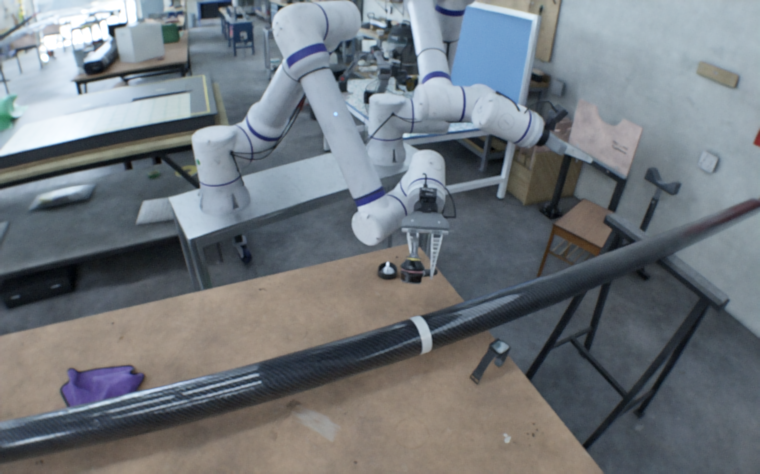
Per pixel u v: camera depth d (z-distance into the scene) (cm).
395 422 88.7
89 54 945.2
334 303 118.5
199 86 264.2
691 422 183.4
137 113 218.2
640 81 285.5
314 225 313.2
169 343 101.0
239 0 1536.0
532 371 199.3
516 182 363.1
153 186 287.3
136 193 278.0
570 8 326.3
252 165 391.4
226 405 78.2
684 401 194.6
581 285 114.4
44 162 184.5
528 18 278.7
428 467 80.1
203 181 141.1
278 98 130.1
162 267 262.0
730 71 218.7
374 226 107.4
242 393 79.3
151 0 1380.3
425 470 79.6
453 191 329.4
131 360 94.9
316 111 104.5
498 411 92.0
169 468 74.0
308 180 171.2
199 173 140.4
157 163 339.9
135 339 100.6
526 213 346.6
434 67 112.3
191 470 74.5
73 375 85.2
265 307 115.1
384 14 654.9
